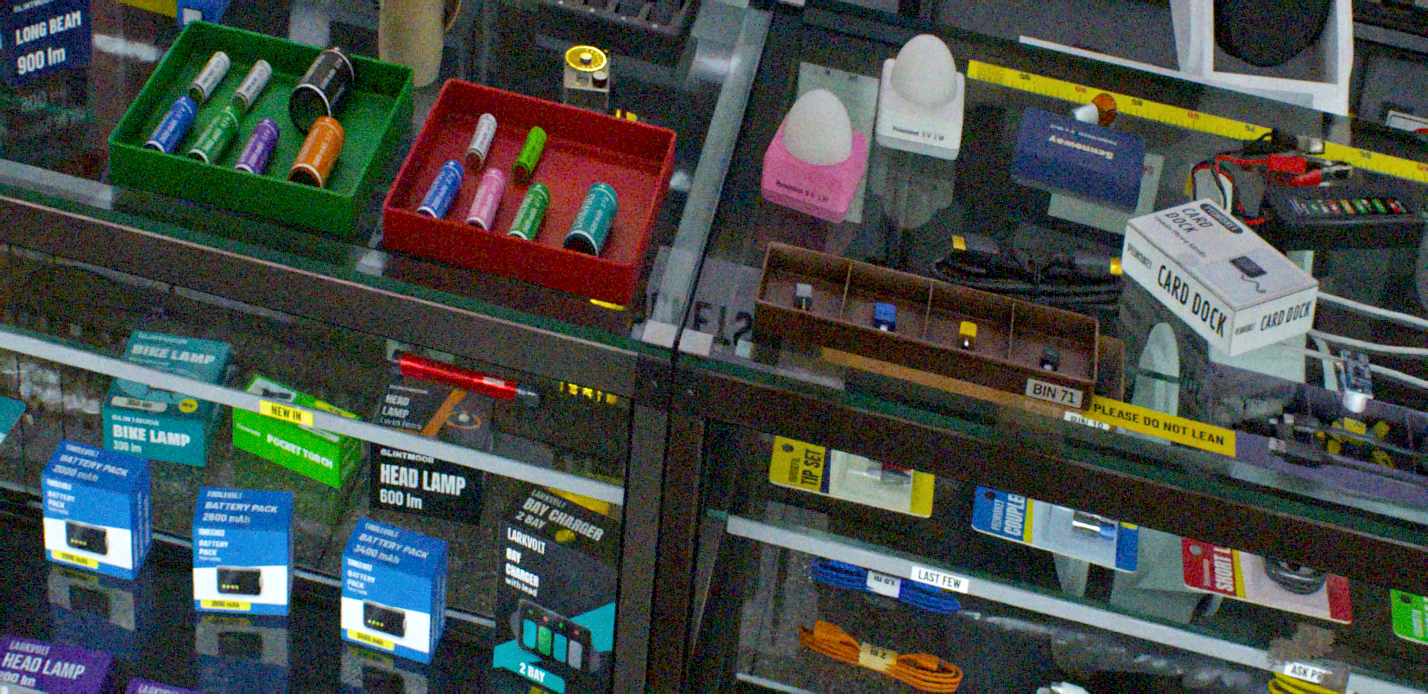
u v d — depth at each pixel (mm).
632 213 1612
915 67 1713
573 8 1770
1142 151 1725
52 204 1550
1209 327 1563
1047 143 1714
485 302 1513
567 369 1521
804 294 1549
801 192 1635
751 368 1494
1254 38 2201
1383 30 2878
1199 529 1475
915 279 1563
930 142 1721
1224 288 1557
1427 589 1461
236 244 1533
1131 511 1480
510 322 1515
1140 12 2956
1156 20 2956
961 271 1582
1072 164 1697
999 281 1585
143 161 1552
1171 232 1619
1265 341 1565
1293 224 1681
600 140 1669
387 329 1536
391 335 1537
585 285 1526
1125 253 1636
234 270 1540
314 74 1634
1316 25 2202
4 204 1555
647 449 1535
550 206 1605
